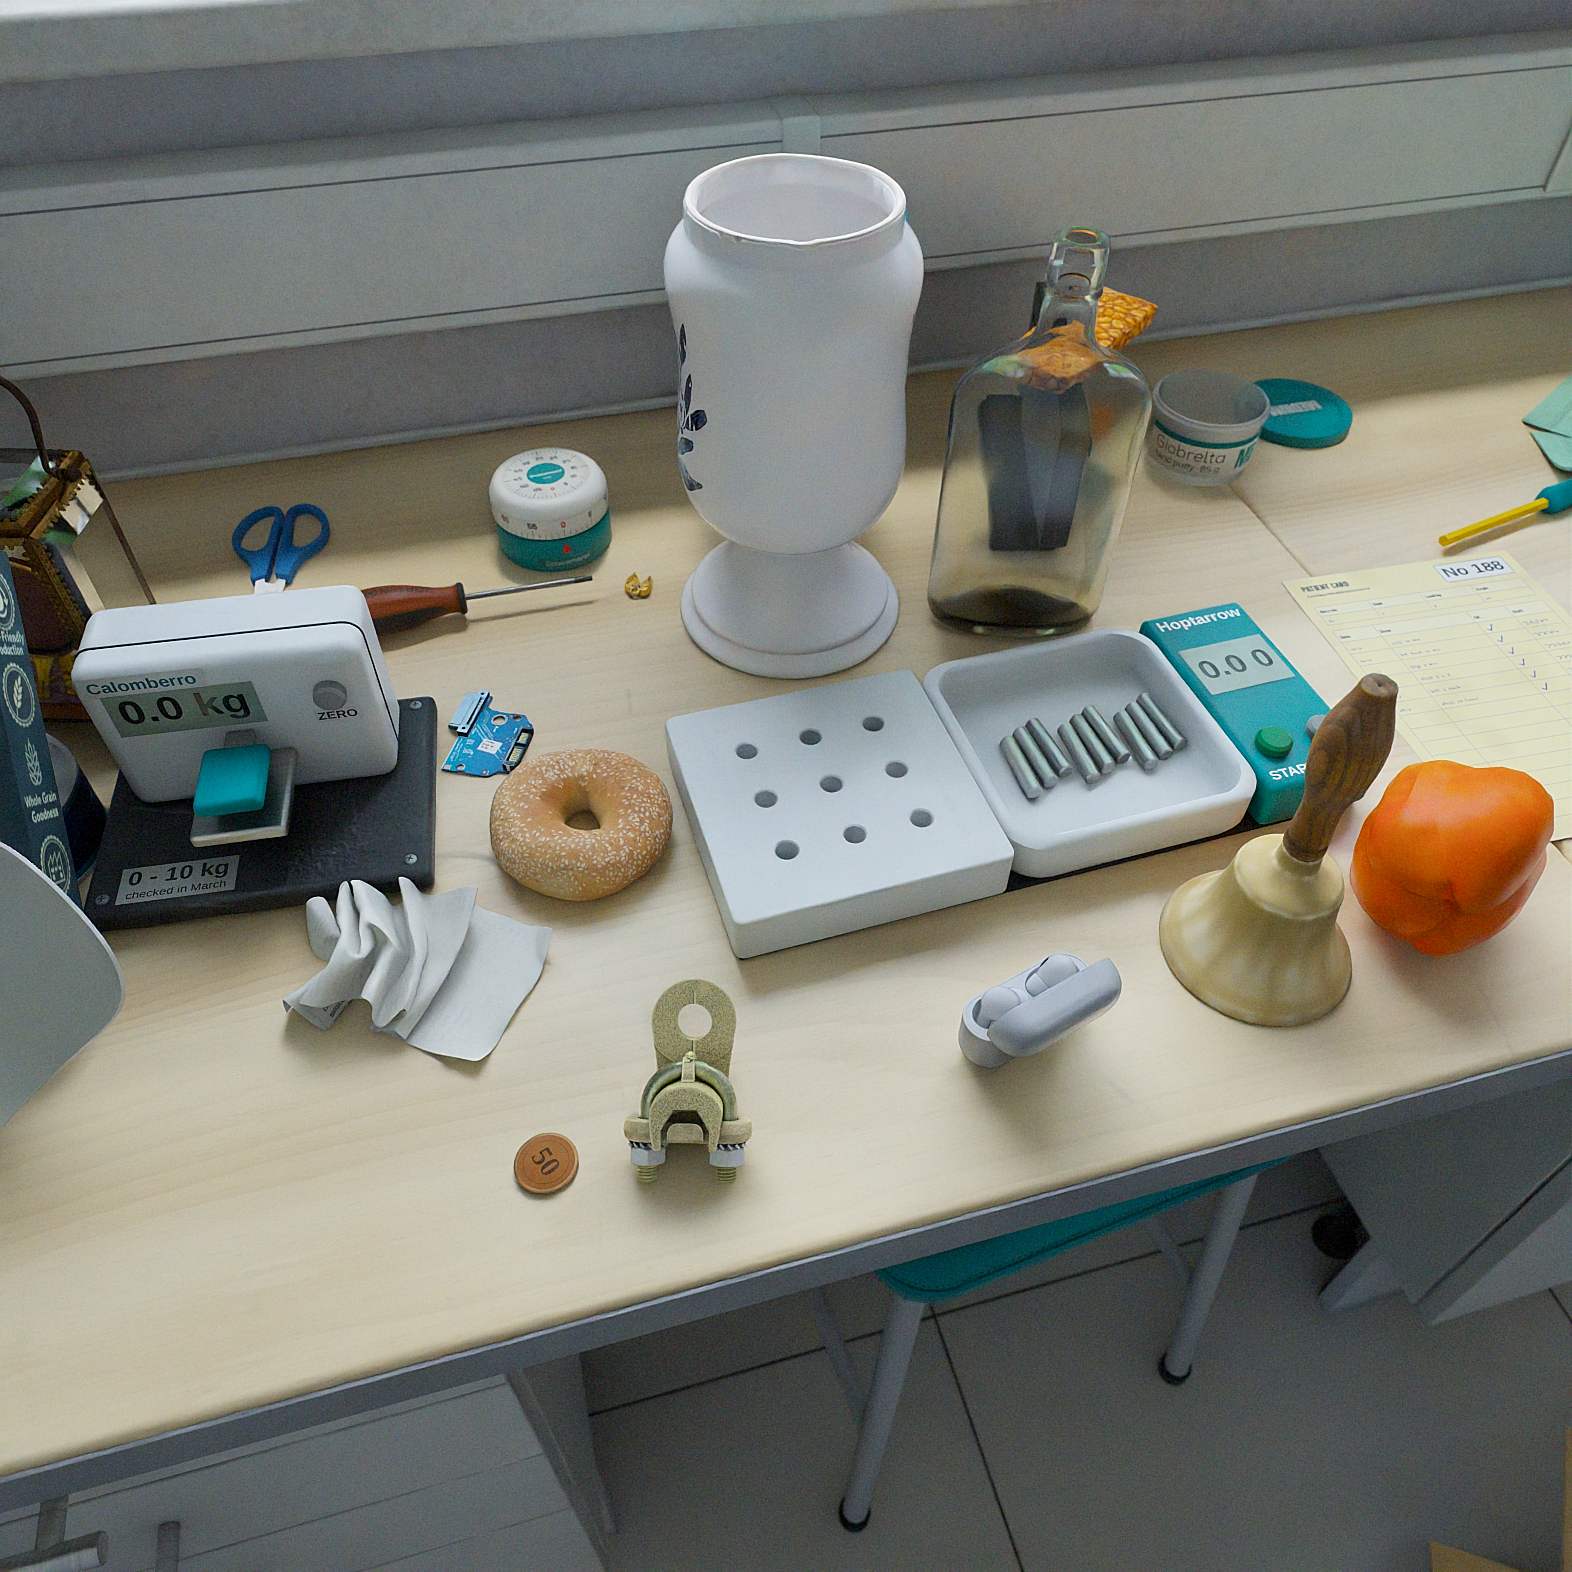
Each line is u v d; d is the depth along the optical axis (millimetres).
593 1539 832
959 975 531
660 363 830
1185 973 526
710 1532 1063
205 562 724
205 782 518
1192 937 528
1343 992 521
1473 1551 1058
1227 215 817
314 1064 499
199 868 546
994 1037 461
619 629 685
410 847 556
